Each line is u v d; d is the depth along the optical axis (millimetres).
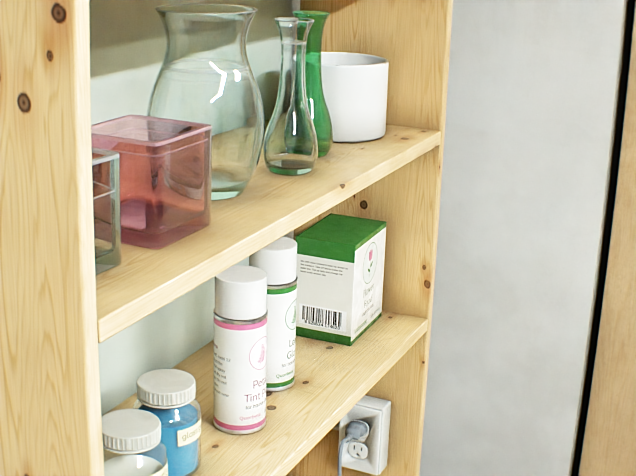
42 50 726
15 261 789
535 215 1814
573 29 1701
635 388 1837
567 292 1826
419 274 1582
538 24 1724
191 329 1429
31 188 763
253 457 1176
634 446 1866
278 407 1297
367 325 1542
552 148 1770
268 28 1496
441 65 1481
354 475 1728
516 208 1826
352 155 1340
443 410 1992
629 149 1733
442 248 1906
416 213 1558
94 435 809
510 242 1847
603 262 1874
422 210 1553
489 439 1966
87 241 763
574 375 1860
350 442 1665
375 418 1633
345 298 1467
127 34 1182
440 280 1924
